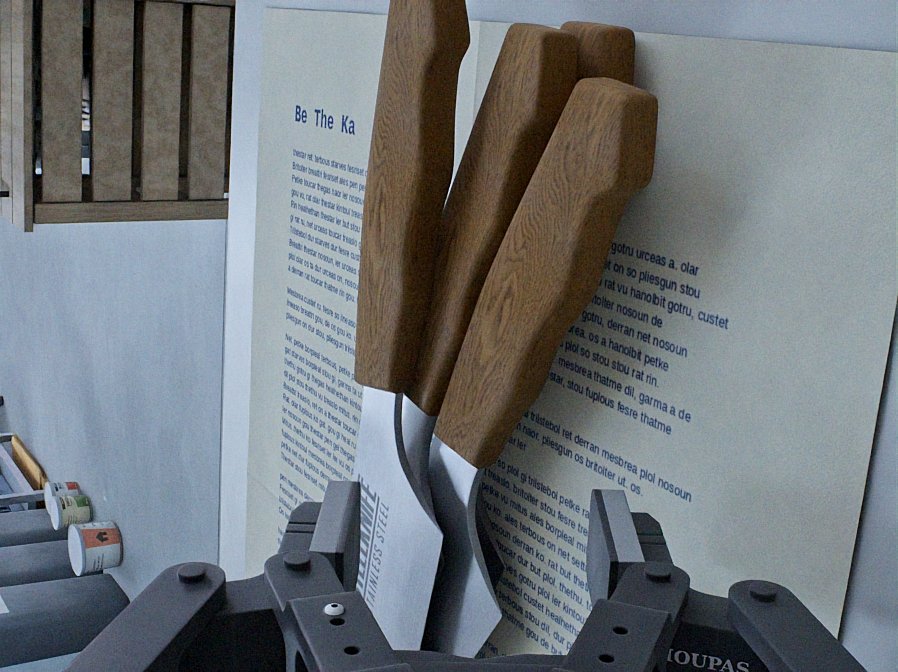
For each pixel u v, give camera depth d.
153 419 3.289
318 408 0.420
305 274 0.421
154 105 1.788
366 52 0.373
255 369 0.465
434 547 0.321
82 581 3.698
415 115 0.286
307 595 0.208
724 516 0.257
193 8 1.786
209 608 0.207
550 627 0.314
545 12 0.297
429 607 0.342
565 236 0.260
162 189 1.829
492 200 0.280
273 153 0.436
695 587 0.266
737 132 0.245
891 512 0.221
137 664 0.185
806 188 0.231
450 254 0.300
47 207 1.736
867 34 0.217
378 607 0.352
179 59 1.791
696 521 0.264
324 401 0.416
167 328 3.134
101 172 1.770
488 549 0.326
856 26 0.219
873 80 0.216
